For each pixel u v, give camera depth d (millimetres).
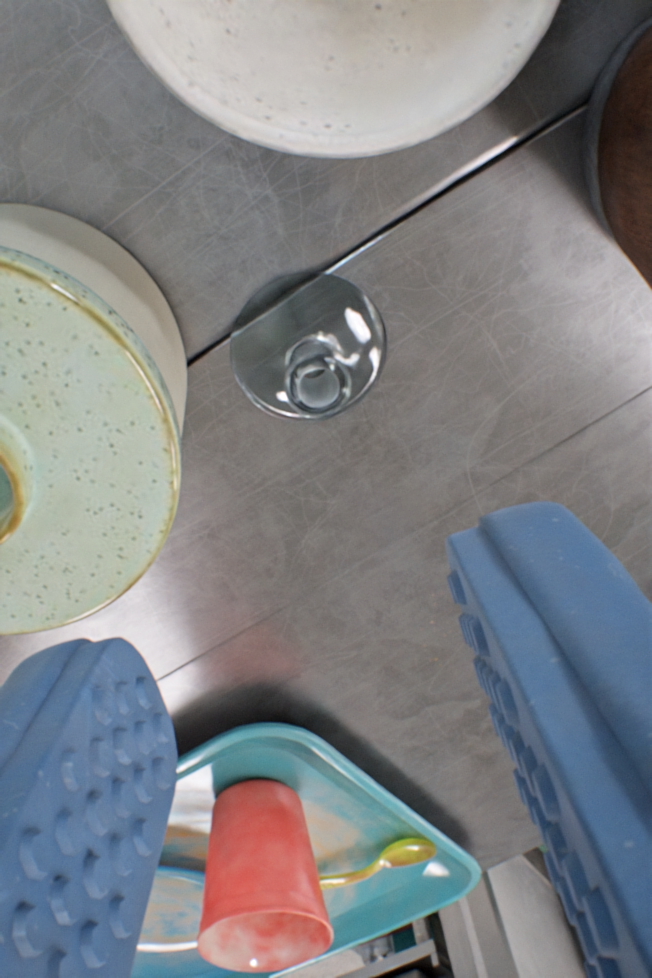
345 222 265
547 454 328
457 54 192
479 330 294
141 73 230
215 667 371
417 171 259
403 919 502
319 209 262
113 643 64
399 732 415
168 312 266
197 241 263
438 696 403
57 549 232
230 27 197
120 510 227
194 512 322
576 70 245
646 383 315
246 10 201
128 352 202
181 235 261
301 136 184
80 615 246
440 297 285
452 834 480
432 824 470
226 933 374
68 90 230
